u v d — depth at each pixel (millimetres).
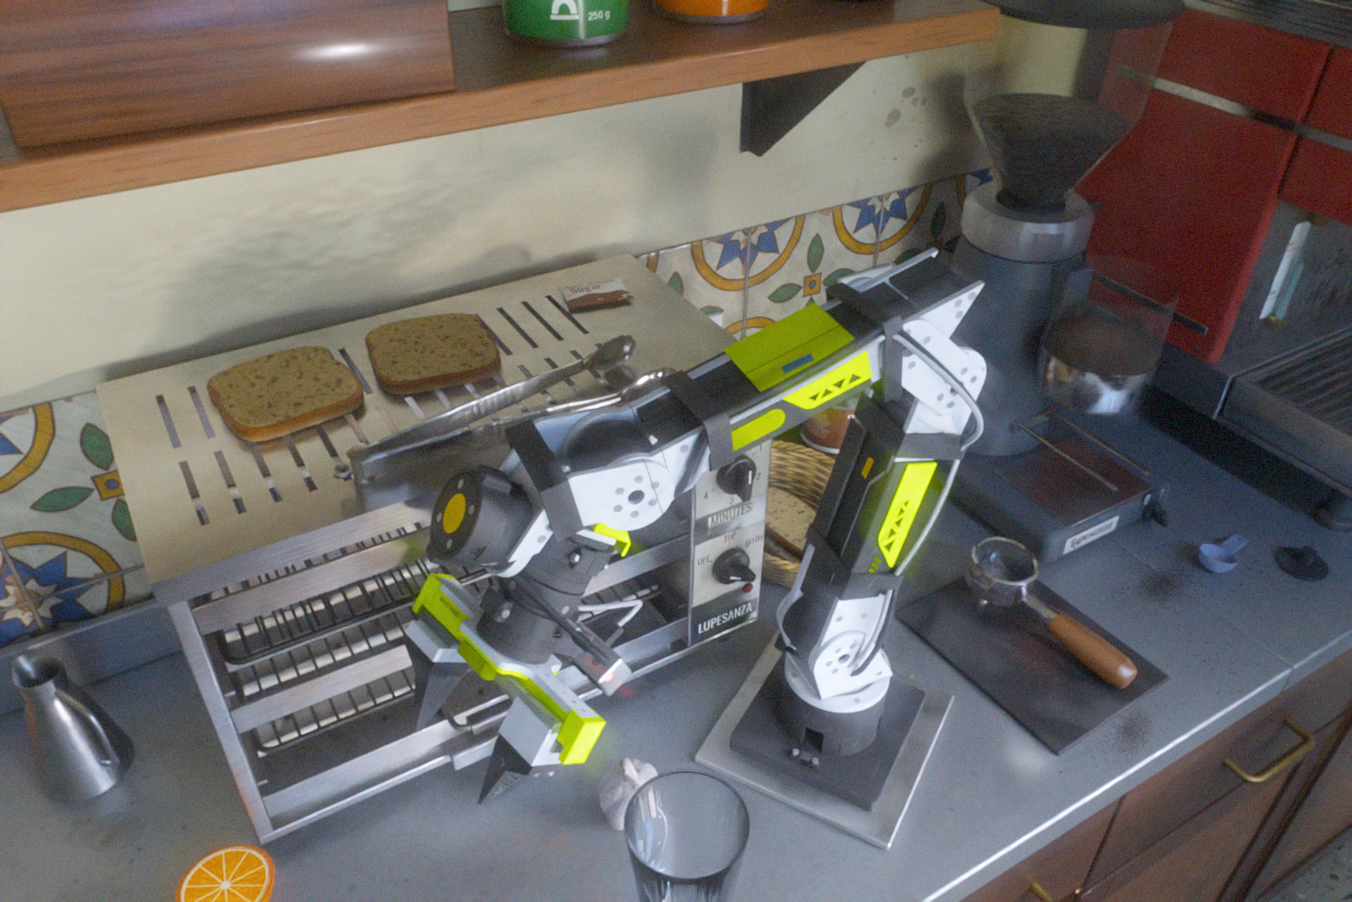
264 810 839
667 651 1024
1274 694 1070
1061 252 1118
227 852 835
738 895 850
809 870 869
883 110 1202
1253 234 1171
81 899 839
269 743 884
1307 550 1168
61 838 883
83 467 928
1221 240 1207
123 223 841
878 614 863
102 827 892
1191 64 1174
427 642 748
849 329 704
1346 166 1064
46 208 807
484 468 654
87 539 966
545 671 709
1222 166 1179
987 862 879
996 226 1117
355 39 666
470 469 665
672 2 860
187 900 802
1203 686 1037
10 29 581
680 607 996
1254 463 1340
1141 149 1261
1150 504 1210
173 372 878
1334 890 1835
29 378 865
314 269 945
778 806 918
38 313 843
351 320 990
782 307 1283
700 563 966
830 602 846
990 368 1200
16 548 935
